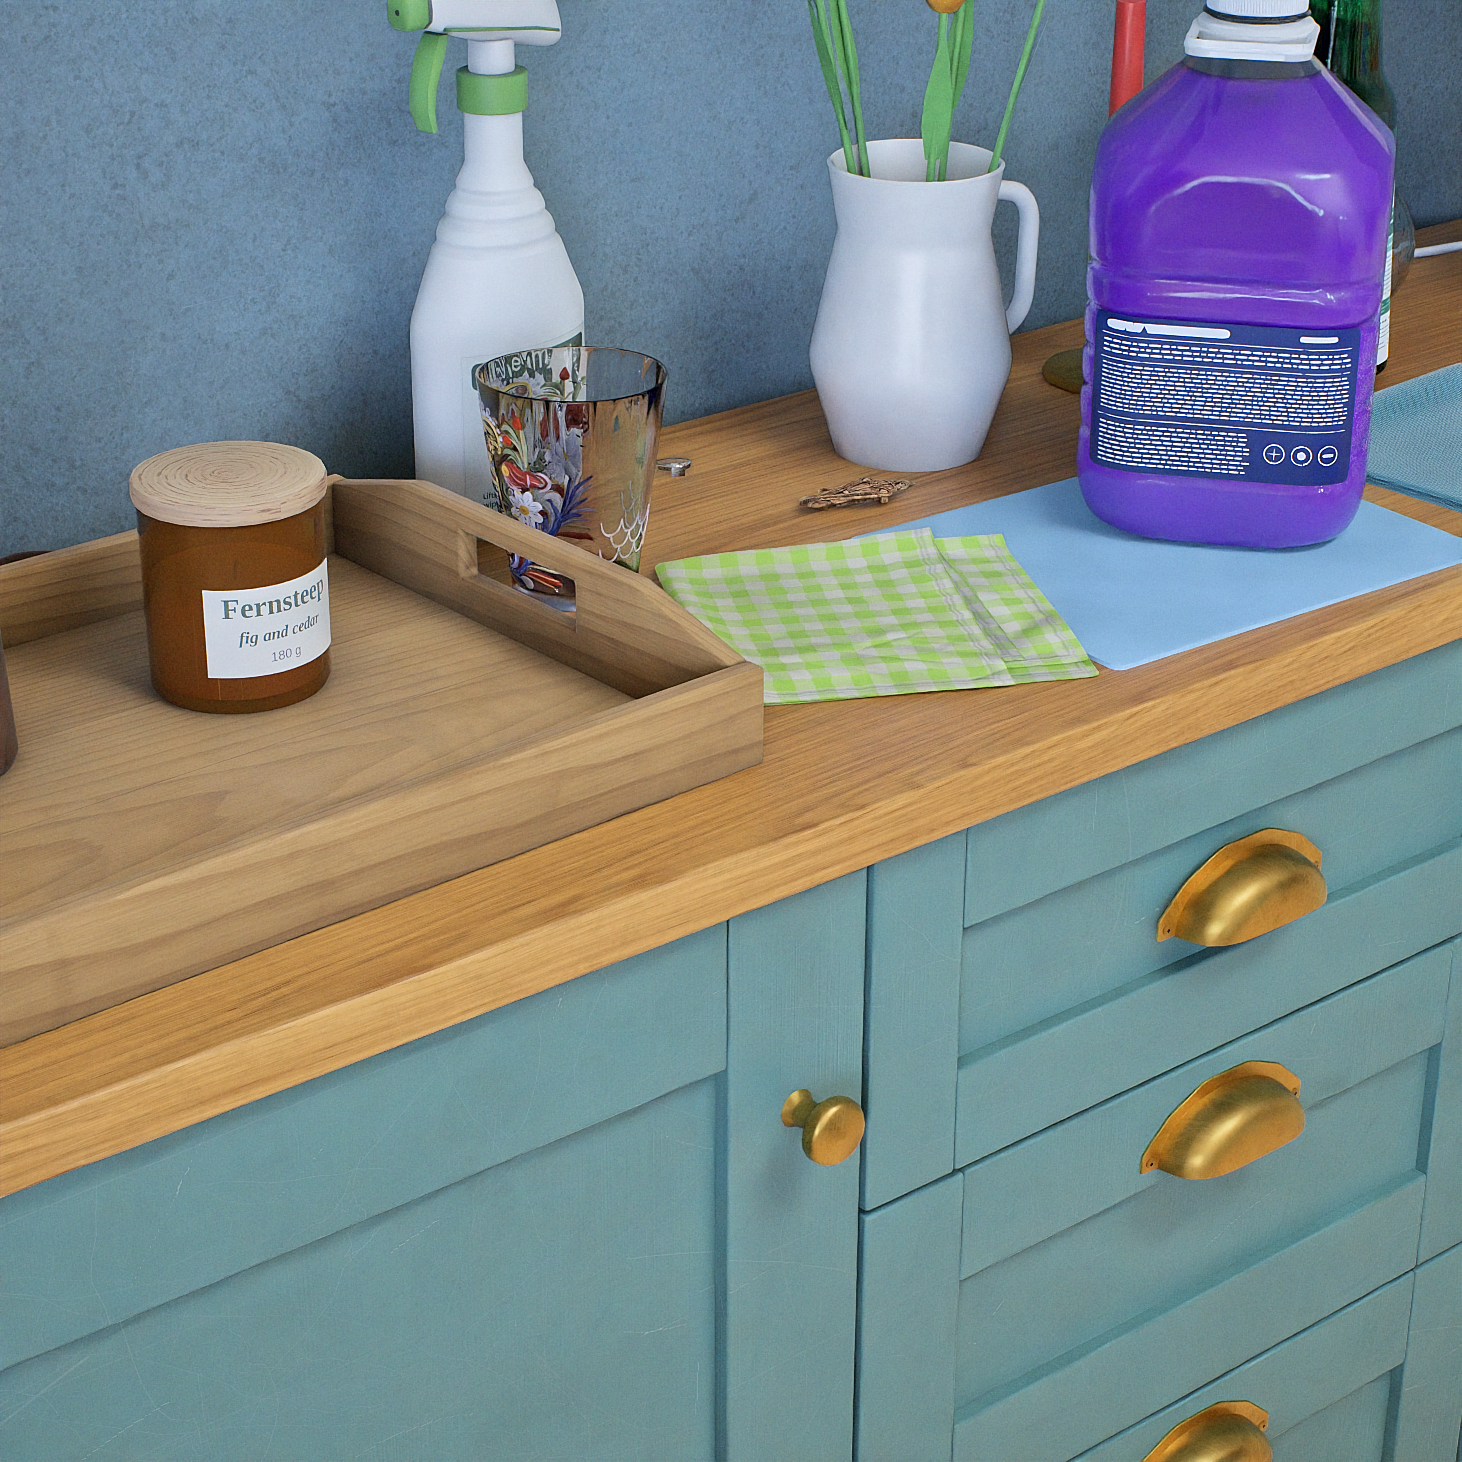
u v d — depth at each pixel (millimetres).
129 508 1545
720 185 1718
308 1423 1230
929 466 1652
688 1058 1287
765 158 1733
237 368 1558
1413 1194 1687
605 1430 1344
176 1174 1135
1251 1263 1613
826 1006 1331
